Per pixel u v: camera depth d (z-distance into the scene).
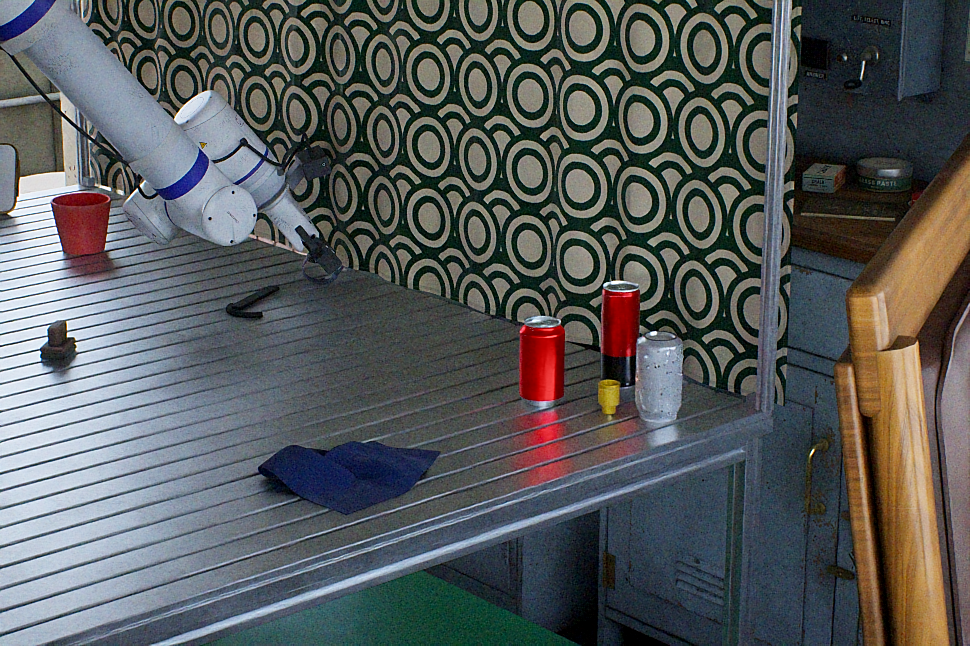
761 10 3.034
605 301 3.200
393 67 3.676
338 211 3.882
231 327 3.528
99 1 4.356
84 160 4.478
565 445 3.000
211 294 3.712
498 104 3.492
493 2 3.454
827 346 3.425
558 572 4.055
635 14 3.220
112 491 2.828
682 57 3.178
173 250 3.990
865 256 3.308
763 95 3.064
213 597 2.534
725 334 3.209
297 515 2.750
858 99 3.818
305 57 3.862
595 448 2.998
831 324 3.410
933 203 1.327
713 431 3.072
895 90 3.603
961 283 1.331
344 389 3.228
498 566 4.038
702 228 3.204
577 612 4.117
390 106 3.703
